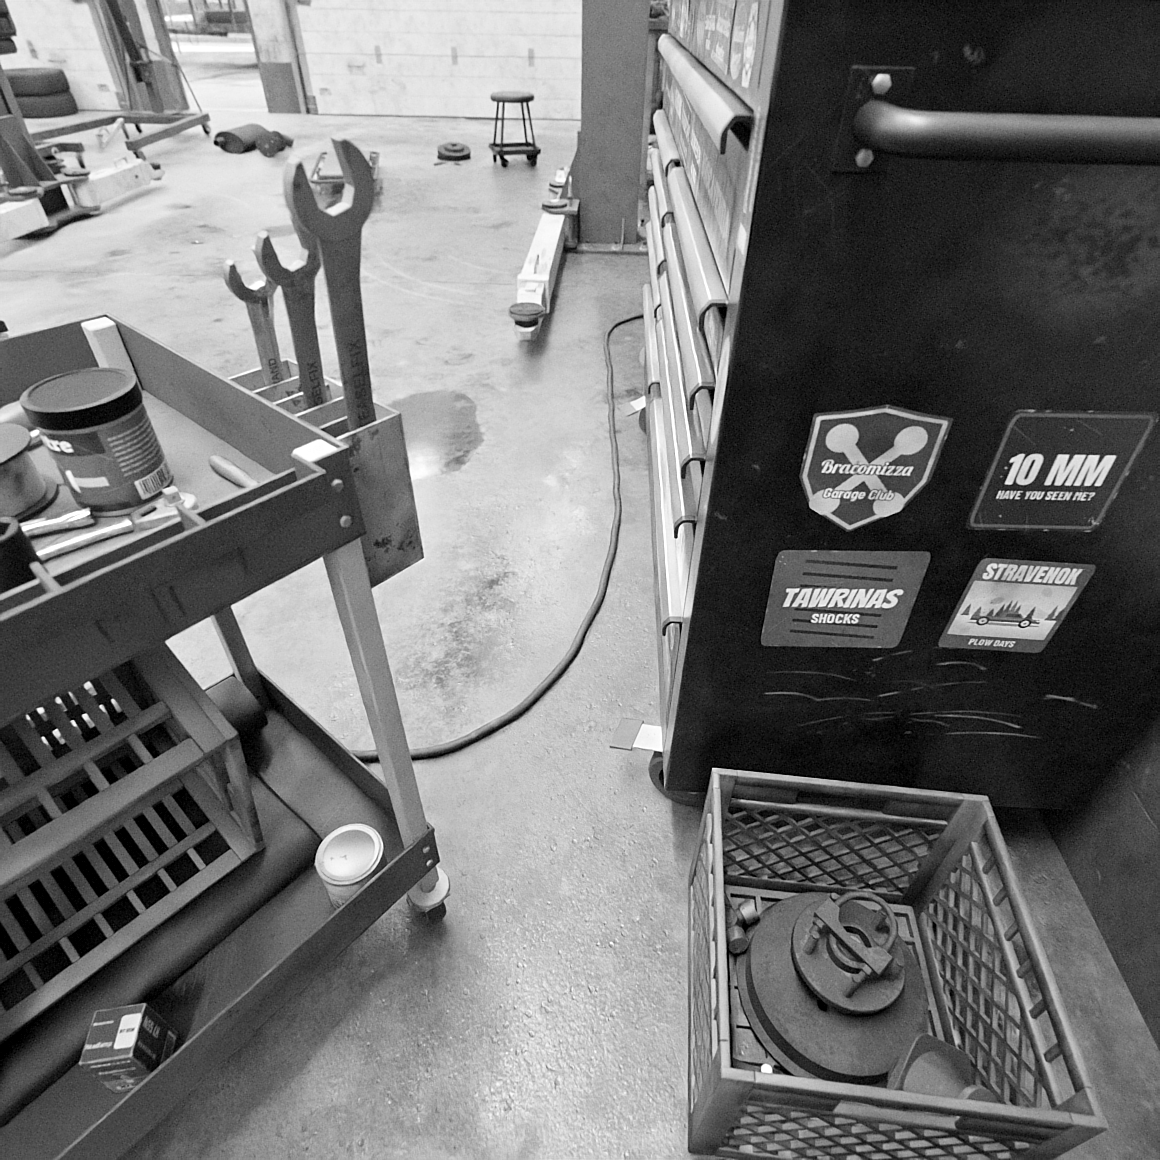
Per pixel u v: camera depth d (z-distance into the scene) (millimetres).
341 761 965
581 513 1788
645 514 1789
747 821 1131
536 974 951
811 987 835
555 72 6885
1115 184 496
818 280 546
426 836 836
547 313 2883
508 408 2228
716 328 669
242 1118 824
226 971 784
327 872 793
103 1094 695
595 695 1329
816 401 610
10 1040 706
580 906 1023
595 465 1969
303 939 740
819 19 446
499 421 2160
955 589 736
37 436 650
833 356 584
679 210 903
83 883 783
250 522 437
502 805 1147
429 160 5393
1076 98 465
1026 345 571
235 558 483
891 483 658
